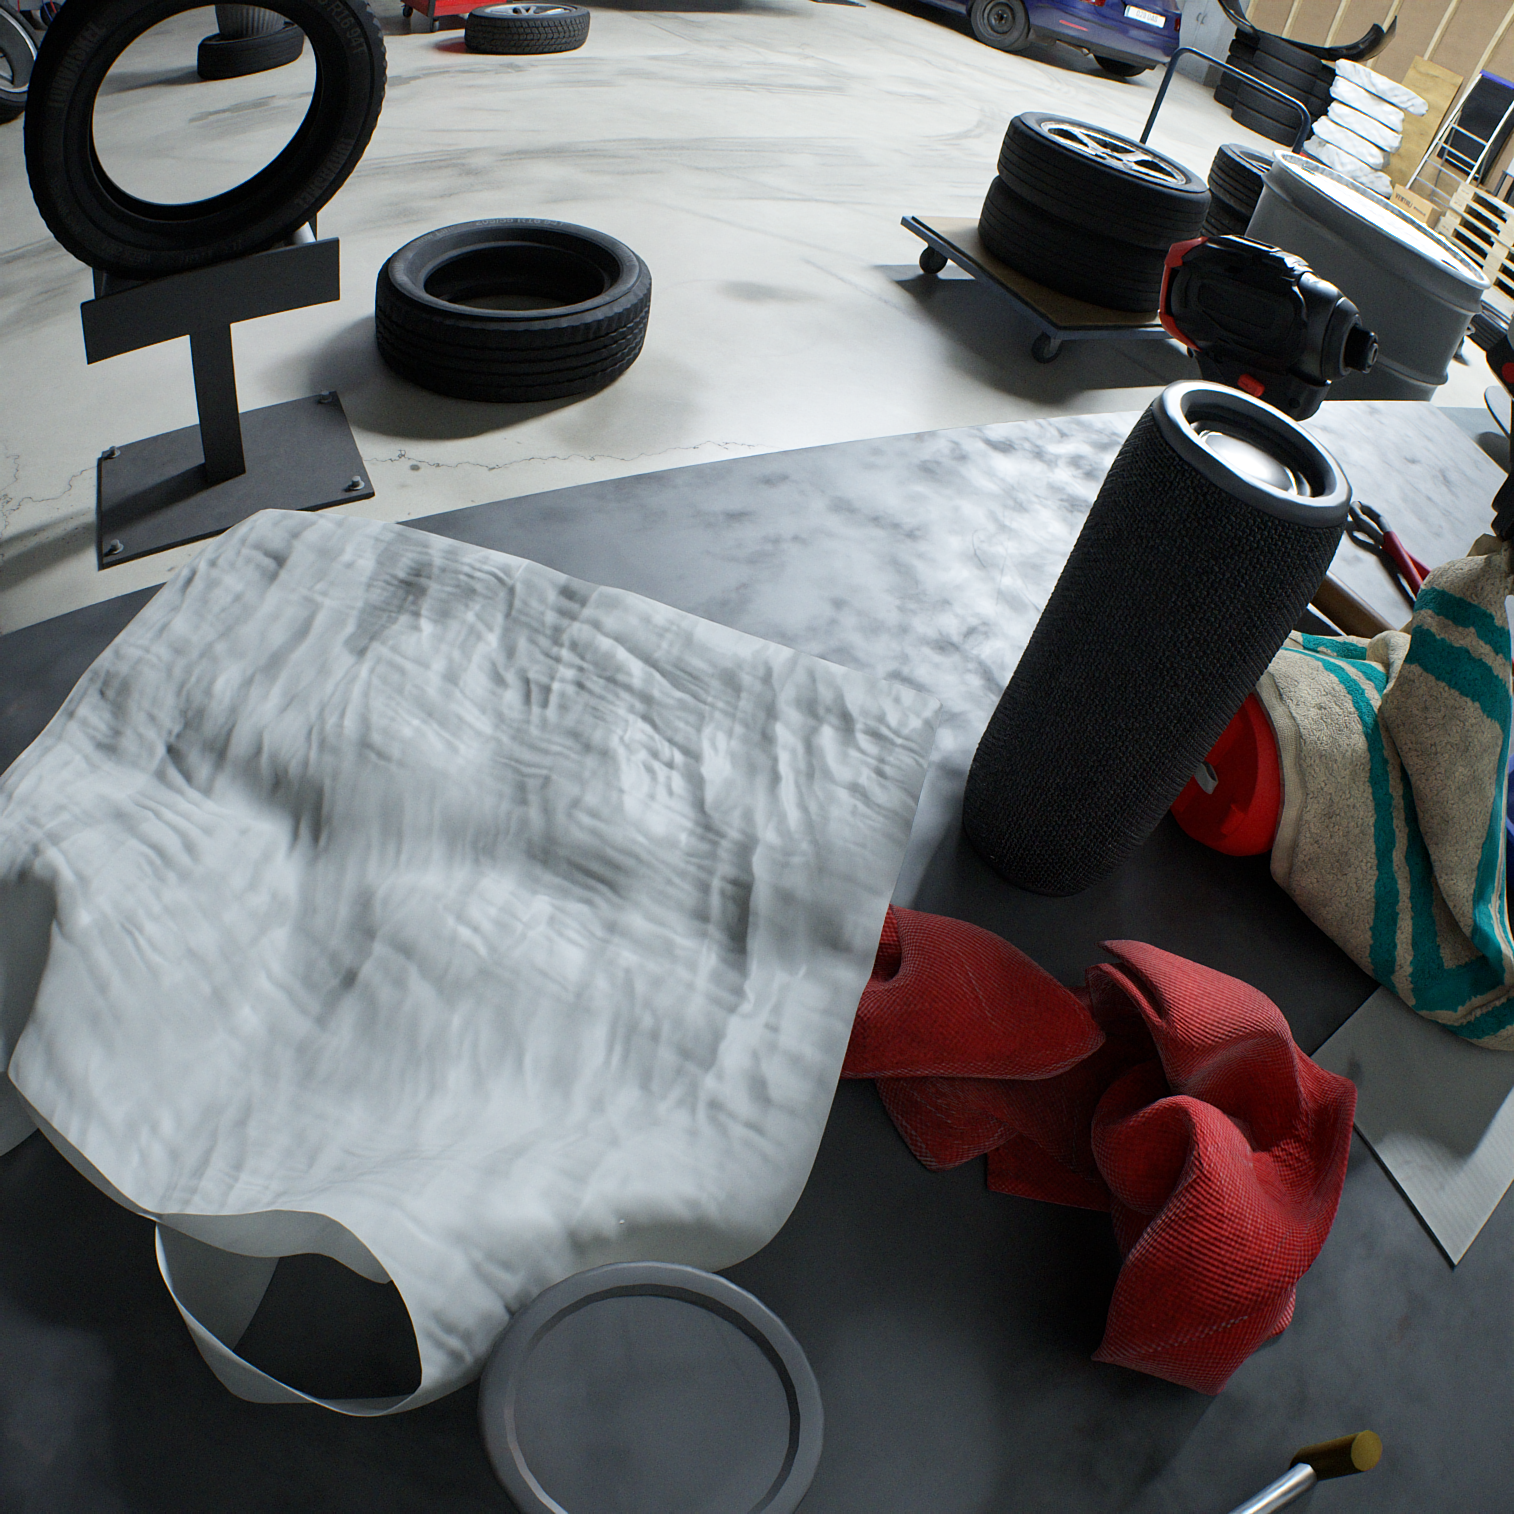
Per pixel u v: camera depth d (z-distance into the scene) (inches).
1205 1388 10.13
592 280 95.54
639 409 85.84
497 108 140.76
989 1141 12.36
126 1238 9.95
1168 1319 9.75
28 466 70.11
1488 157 264.26
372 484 74.05
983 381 100.49
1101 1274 12.00
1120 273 100.14
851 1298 11.42
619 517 19.63
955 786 16.80
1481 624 13.61
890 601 19.43
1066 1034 12.30
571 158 126.35
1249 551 10.48
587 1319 8.57
